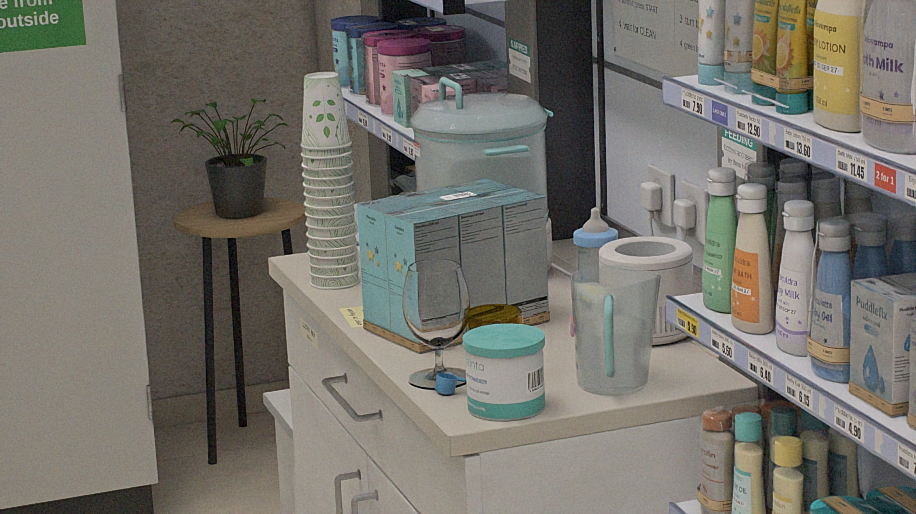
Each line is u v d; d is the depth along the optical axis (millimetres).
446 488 2633
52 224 4322
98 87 4283
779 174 2587
